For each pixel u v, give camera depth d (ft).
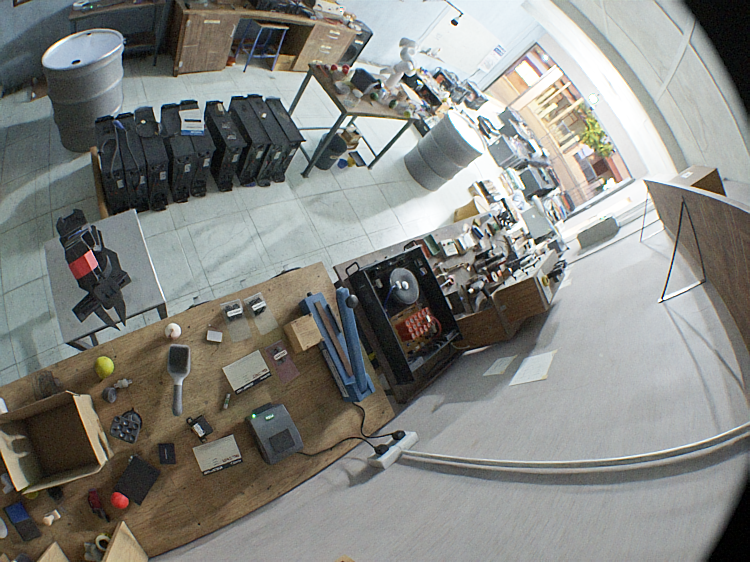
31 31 3.953
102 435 2.551
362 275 4.477
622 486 0.756
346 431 3.786
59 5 3.846
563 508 1.014
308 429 3.605
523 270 4.494
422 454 2.654
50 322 4.861
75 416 2.561
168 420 3.012
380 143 10.755
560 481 1.234
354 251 8.425
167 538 2.513
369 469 3.014
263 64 9.864
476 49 13.923
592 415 1.520
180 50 7.008
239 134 6.161
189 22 6.090
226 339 3.564
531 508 1.216
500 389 3.077
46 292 4.967
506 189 14.893
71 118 4.922
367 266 4.449
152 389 3.047
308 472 3.422
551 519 1.011
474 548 1.212
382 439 3.638
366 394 3.633
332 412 3.796
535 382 2.660
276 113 6.853
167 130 5.494
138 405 2.927
